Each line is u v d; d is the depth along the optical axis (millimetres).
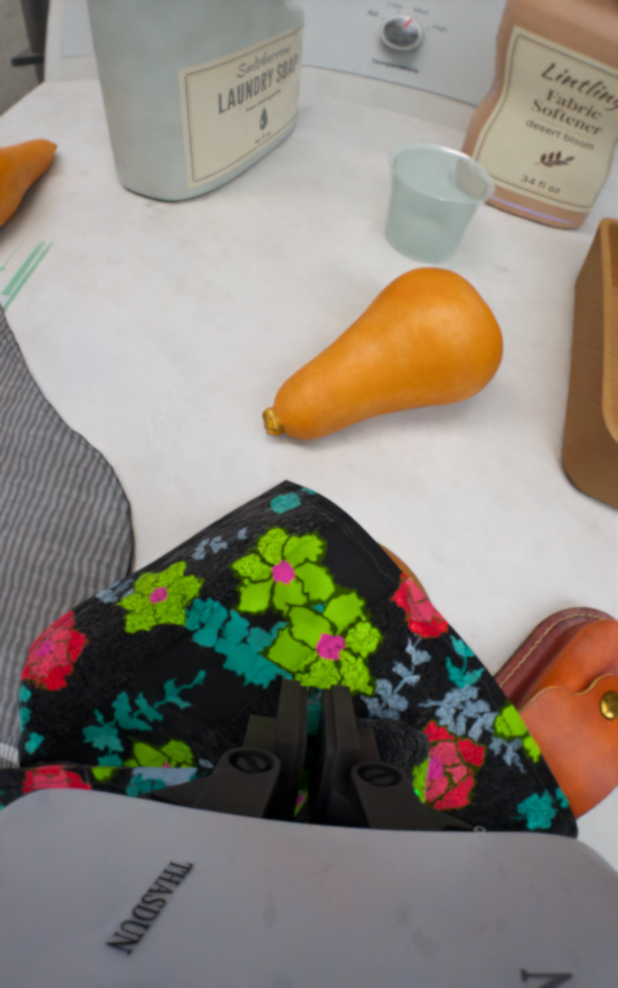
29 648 215
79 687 198
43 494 246
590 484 251
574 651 203
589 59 202
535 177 304
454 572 249
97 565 235
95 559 236
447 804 192
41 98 399
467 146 317
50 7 343
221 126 284
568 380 292
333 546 211
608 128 248
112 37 206
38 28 413
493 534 256
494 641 238
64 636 209
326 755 112
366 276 310
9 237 317
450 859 65
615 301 314
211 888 54
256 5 217
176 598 209
